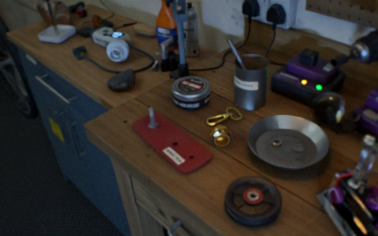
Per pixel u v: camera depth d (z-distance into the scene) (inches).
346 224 19.73
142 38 48.17
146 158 26.10
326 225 20.52
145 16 55.74
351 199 19.36
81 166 58.19
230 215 21.30
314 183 23.25
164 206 28.50
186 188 23.56
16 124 90.82
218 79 34.58
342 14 31.49
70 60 44.13
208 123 28.72
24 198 70.03
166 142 26.96
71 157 60.41
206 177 24.27
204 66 36.81
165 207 28.44
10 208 67.99
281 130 27.12
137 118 30.14
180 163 25.03
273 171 24.37
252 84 28.71
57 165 77.56
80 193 70.63
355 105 30.01
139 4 55.43
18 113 94.91
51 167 77.12
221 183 23.75
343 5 31.03
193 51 42.16
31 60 52.10
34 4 88.94
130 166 26.20
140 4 55.24
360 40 20.78
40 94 56.90
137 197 32.24
